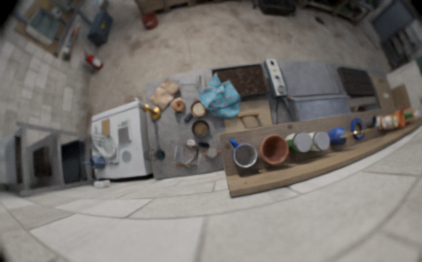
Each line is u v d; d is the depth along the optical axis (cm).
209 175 89.8
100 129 109.6
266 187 36.0
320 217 16.4
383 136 50.2
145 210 34.6
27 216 15.4
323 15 202.1
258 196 34.2
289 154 58.8
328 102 92.6
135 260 13.2
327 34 197.4
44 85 103.1
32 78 78.2
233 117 102.3
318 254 9.7
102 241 16.7
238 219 23.6
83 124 191.6
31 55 64.8
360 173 25.2
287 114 103.0
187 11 210.5
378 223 8.4
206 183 64.9
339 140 50.7
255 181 40.8
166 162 103.9
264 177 43.5
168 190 59.9
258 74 101.5
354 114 58.5
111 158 105.3
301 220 17.6
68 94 154.8
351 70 98.1
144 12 192.5
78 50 162.1
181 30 206.5
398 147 27.2
